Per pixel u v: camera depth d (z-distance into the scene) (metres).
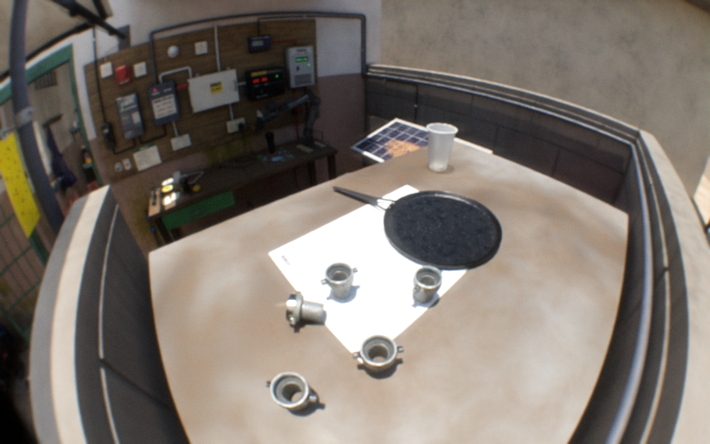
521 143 1.585
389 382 0.295
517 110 1.528
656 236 0.349
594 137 1.185
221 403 0.235
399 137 2.071
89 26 0.527
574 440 0.185
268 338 0.343
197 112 1.607
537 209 0.651
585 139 1.234
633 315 0.295
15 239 0.534
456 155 0.955
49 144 1.213
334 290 0.410
